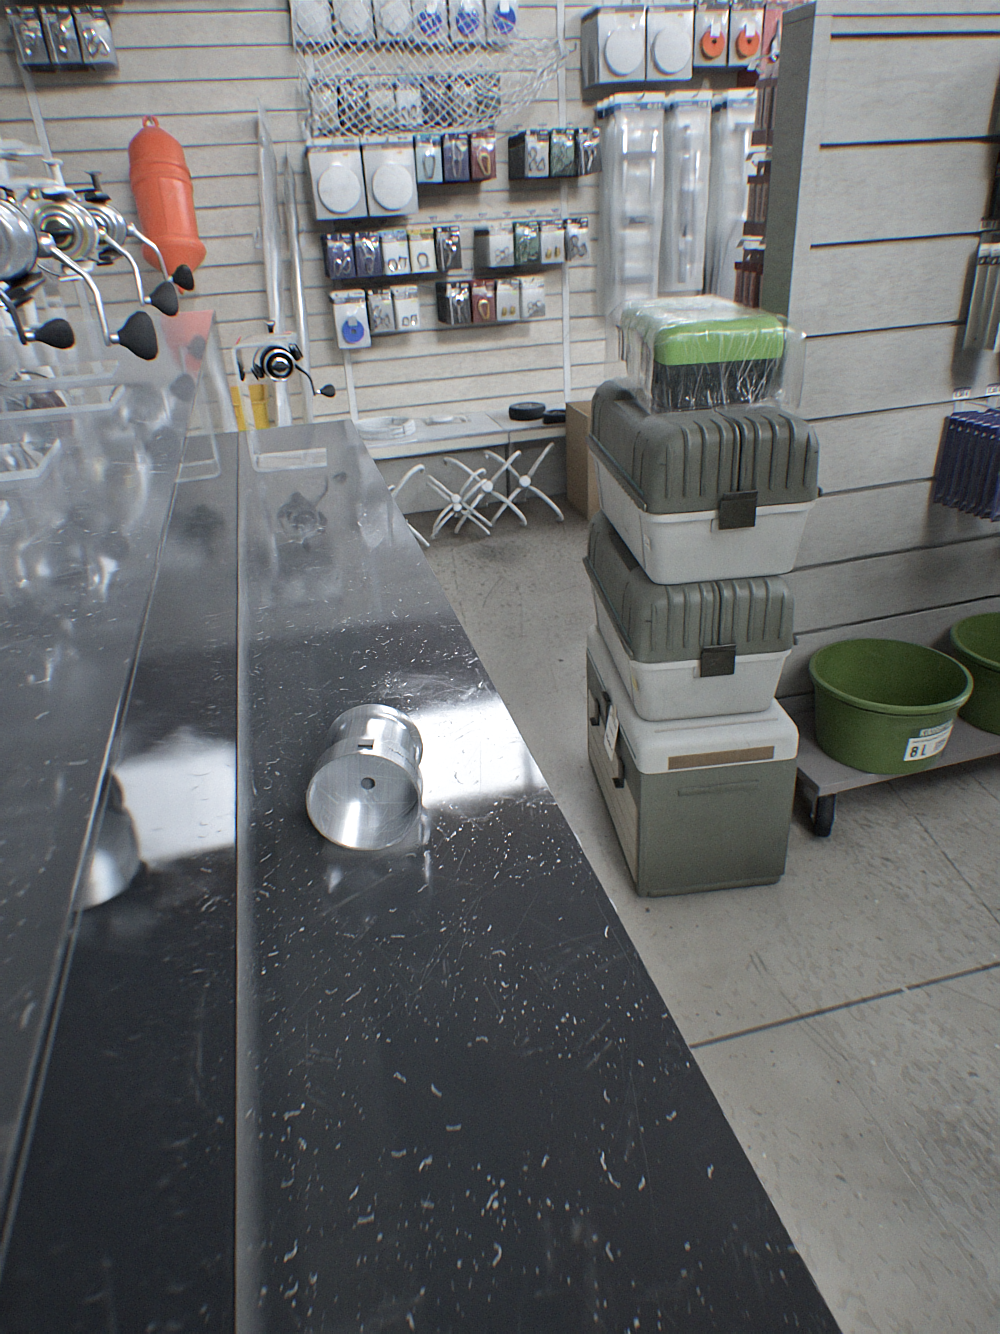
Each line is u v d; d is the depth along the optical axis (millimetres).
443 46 3332
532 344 3893
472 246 3659
